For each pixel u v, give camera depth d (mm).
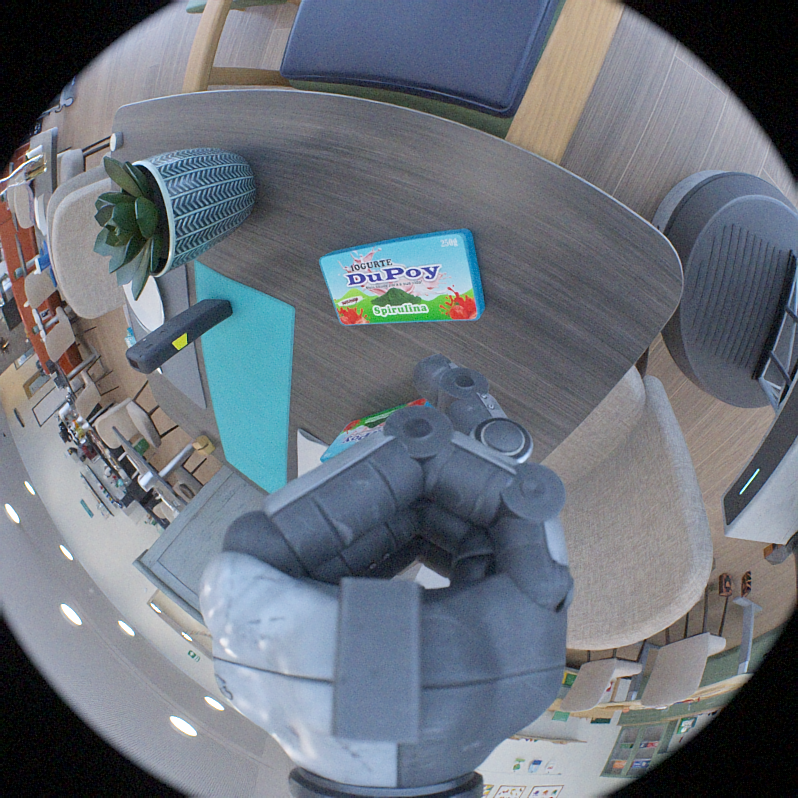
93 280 710
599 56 146
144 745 1064
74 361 4048
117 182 202
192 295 482
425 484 106
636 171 600
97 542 5124
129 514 5887
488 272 274
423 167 238
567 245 228
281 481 740
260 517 87
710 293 470
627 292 224
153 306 550
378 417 428
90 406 3630
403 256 279
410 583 53
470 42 262
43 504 4800
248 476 837
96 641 2374
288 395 514
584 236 217
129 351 350
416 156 234
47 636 1319
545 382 311
